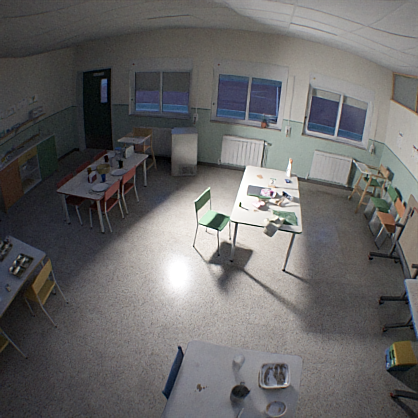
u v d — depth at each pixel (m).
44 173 4.832
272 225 2.943
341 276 3.211
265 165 5.537
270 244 3.726
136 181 5.073
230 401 1.345
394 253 3.594
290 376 1.426
